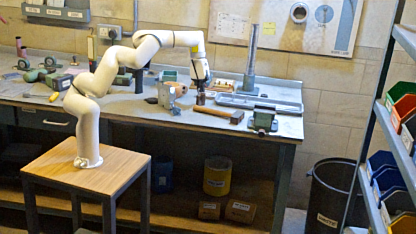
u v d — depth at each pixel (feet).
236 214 8.490
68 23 9.299
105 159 6.877
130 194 9.074
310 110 9.314
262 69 9.102
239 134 7.155
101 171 6.560
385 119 5.606
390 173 5.905
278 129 7.250
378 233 5.204
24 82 8.198
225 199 9.179
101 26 9.070
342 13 8.374
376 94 6.278
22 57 9.217
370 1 8.274
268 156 9.896
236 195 9.341
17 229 8.964
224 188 9.228
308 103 9.258
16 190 8.891
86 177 6.386
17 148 10.018
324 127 9.424
